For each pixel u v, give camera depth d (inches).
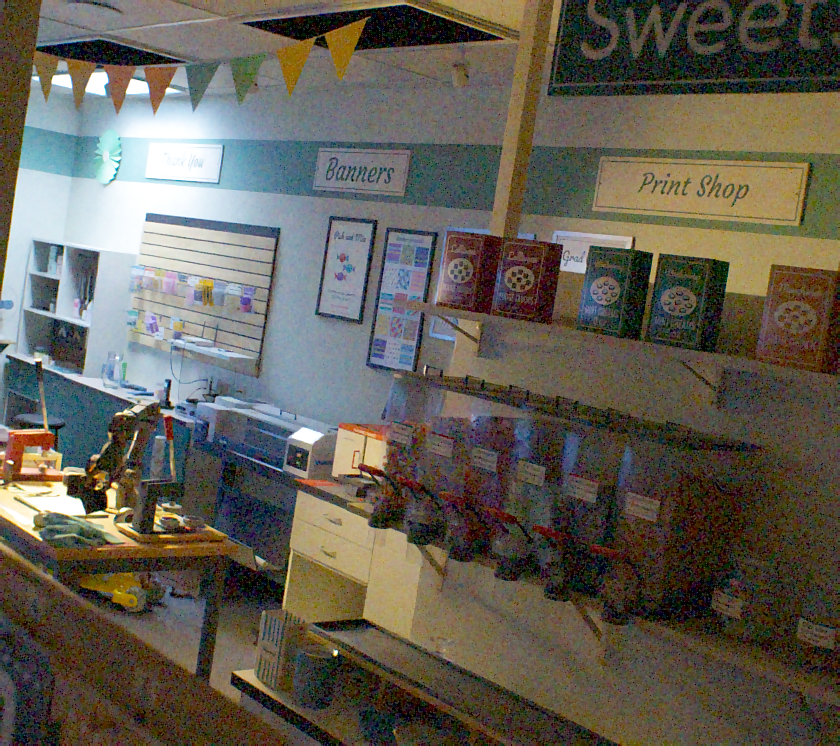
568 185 218.90
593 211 213.95
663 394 114.83
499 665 127.84
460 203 240.07
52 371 340.75
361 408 258.08
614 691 116.24
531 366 127.94
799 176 183.02
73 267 350.79
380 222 258.42
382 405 252.97
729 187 192.34
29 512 171.10
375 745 109.94
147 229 332.89
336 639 120.97
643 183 205.42
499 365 131.51
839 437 100.90
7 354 365.12
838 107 179.55
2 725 30.82
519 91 136.07
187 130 322.76
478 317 120.24
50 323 372.96
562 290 125.54
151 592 259.19
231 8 199.35
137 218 339.55
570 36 88.05
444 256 127.58
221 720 24.45
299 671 117.23
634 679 114.59
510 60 207.51
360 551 215.30
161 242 326.47
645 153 206.25
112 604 253.50
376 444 226.04
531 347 128.17
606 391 120.06
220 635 244.14
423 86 249.54
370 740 110.95
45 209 369.52
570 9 88.26
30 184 365.46
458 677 116.09
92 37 245.52
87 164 366.09
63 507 176.08
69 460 322.17
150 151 336.08
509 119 136.90
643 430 103.25
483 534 115.18
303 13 189.68
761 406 106.75
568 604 121.46
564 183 219.67
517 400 113.79
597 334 108.61
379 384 254.26
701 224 196.42
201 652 171.27
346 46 183.38
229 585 281.86
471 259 124.46
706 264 104.13
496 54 204.16
